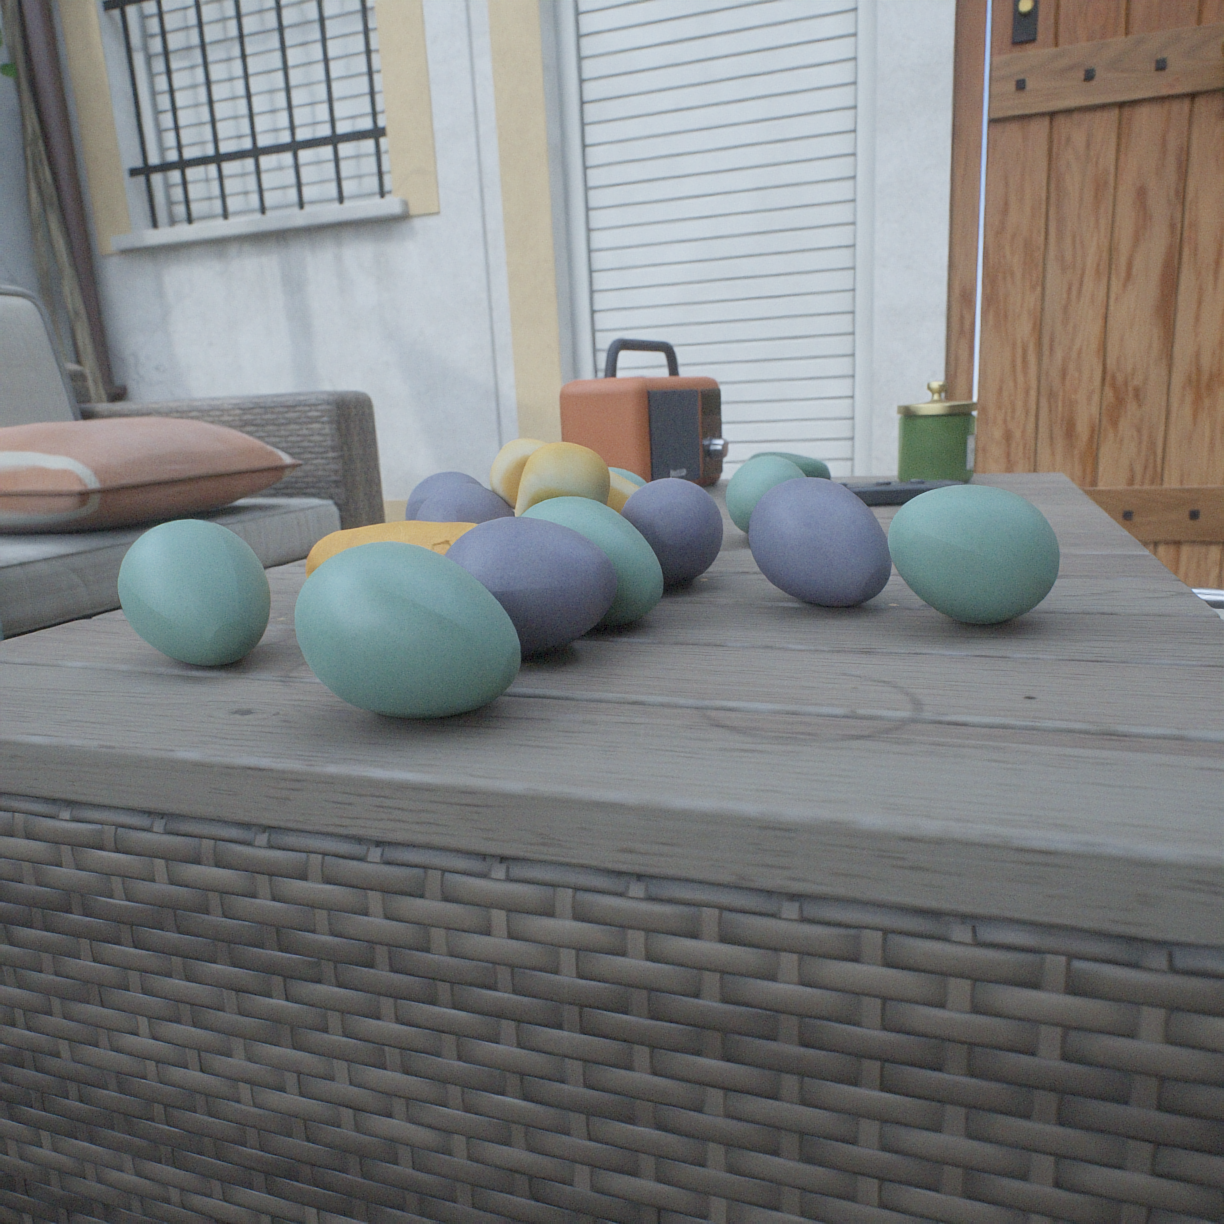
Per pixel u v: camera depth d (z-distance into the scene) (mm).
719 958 262
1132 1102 233
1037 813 234
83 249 2475
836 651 387
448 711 314
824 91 1958
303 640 309
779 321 2093
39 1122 386
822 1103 262
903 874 235
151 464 1160
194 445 1244
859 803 245
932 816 235
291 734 319
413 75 2131
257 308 2412
